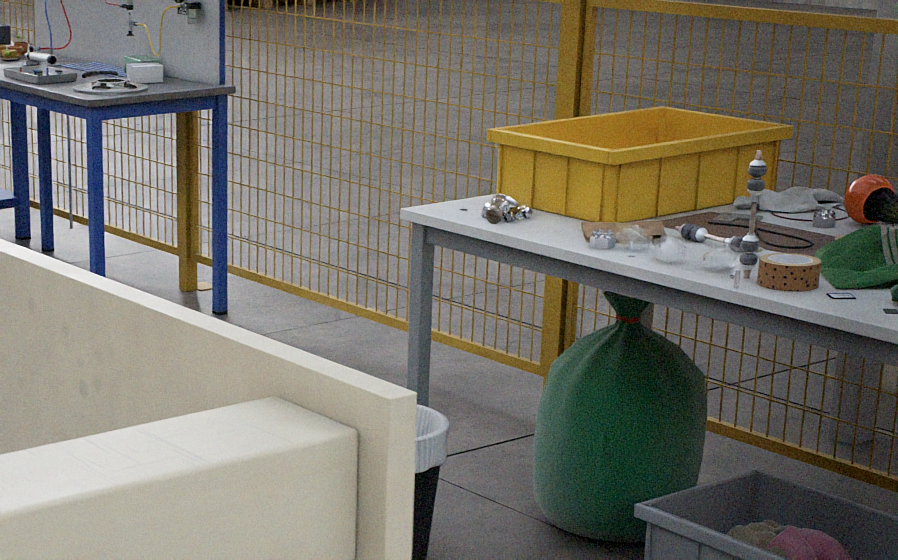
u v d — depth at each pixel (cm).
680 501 395.8
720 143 409.8
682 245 379.1
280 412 128.0
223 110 607.2
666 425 413.5
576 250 375.0
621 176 395.2
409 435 123.1
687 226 383.2
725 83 1197.7
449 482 466.3
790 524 404.1
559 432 421.1
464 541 427.5
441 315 628.0
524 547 423.9
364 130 1018.6
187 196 650.2
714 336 601.0
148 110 591.1
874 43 467.0
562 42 486.9
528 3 1758.7
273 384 132.2
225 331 137.6
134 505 114.7
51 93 592.7
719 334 603.3
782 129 421.1
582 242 382.3
